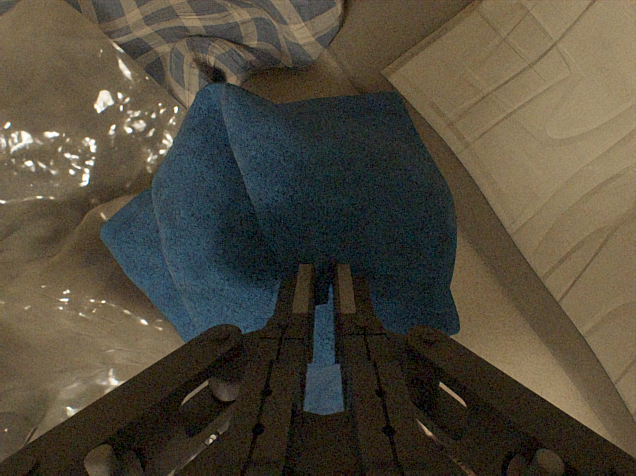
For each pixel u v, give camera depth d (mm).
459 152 236
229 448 63
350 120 200
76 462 65
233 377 98
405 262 159
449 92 239
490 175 235
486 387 82
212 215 150
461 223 237
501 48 241
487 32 242
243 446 63
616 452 67
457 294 244
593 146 237
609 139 237
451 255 168
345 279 130
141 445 77
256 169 139
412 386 98
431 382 97
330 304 159
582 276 231
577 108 238
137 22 212
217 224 148
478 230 234
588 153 236
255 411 70
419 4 245
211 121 159
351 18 244
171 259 152
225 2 211
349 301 117
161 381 83
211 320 151
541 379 240
